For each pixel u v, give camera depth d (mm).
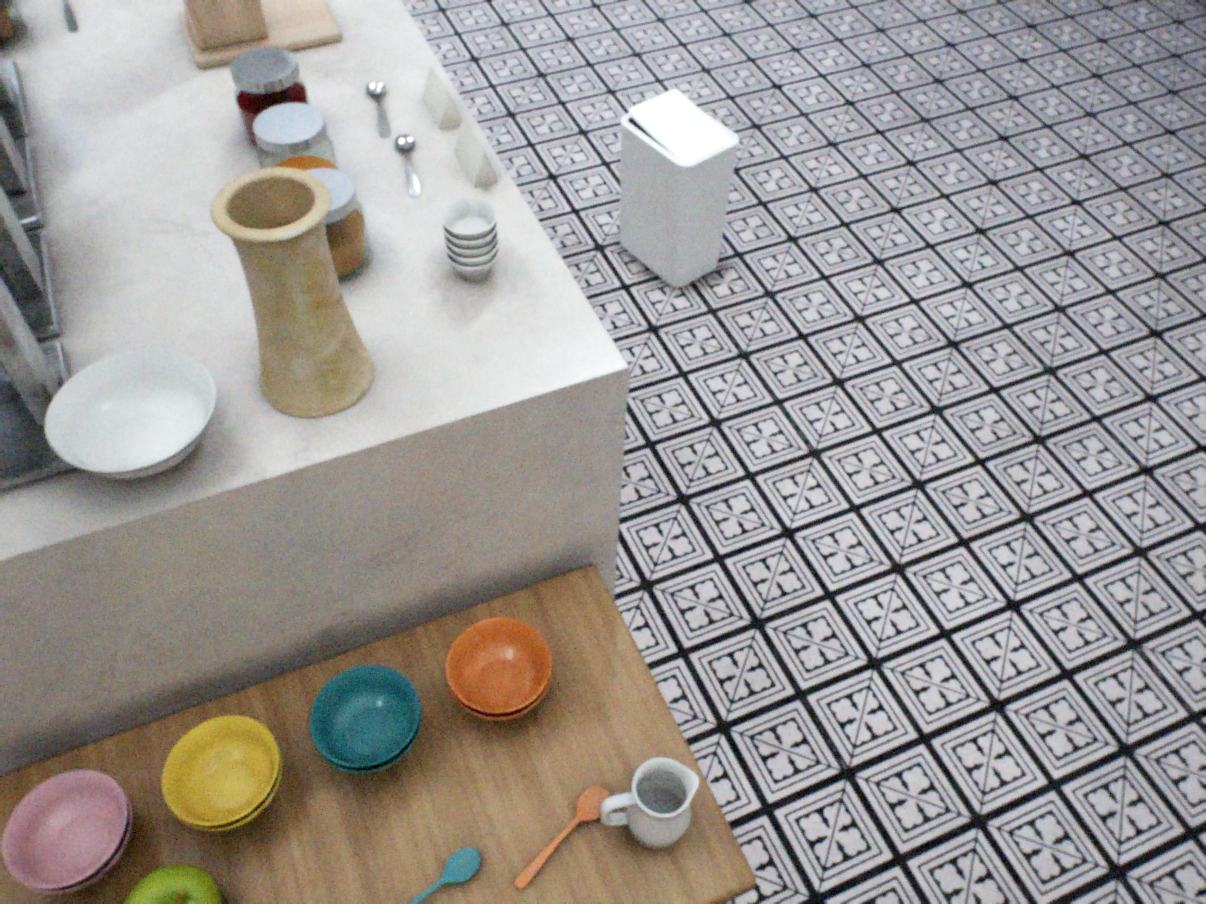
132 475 928
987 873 1625
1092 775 1728
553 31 3169
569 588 1283
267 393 1031
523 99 2936
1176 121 2936
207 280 1150
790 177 2735
